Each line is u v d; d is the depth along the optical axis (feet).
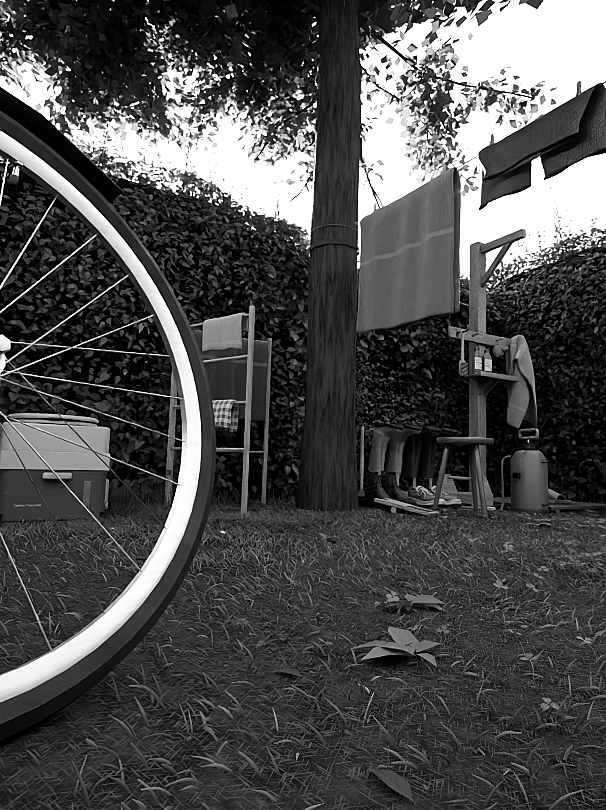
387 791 1.382
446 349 14.251
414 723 1.744
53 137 2.383
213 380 9.944
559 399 14.251
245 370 10.237
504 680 2.076
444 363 14.967
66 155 2.442
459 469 14.860
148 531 5.773
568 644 2.591
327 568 4.231
